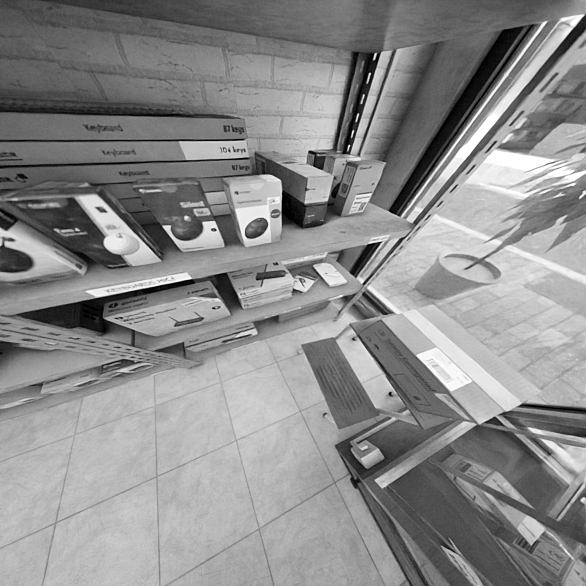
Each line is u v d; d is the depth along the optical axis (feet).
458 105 1.496
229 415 2.535
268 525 1.889
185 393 2.702
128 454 2.219
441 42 1.389
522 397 1.137
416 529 0.938
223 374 2.910
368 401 2.130
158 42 1.008
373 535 1.871
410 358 1.358
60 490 1.997
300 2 0.696
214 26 0.972
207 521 1.891
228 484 2.079
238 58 1.148
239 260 1.086
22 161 0.882
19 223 0.734
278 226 1.137
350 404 2.101
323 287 2.423
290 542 1.821
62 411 2.490
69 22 0.882
